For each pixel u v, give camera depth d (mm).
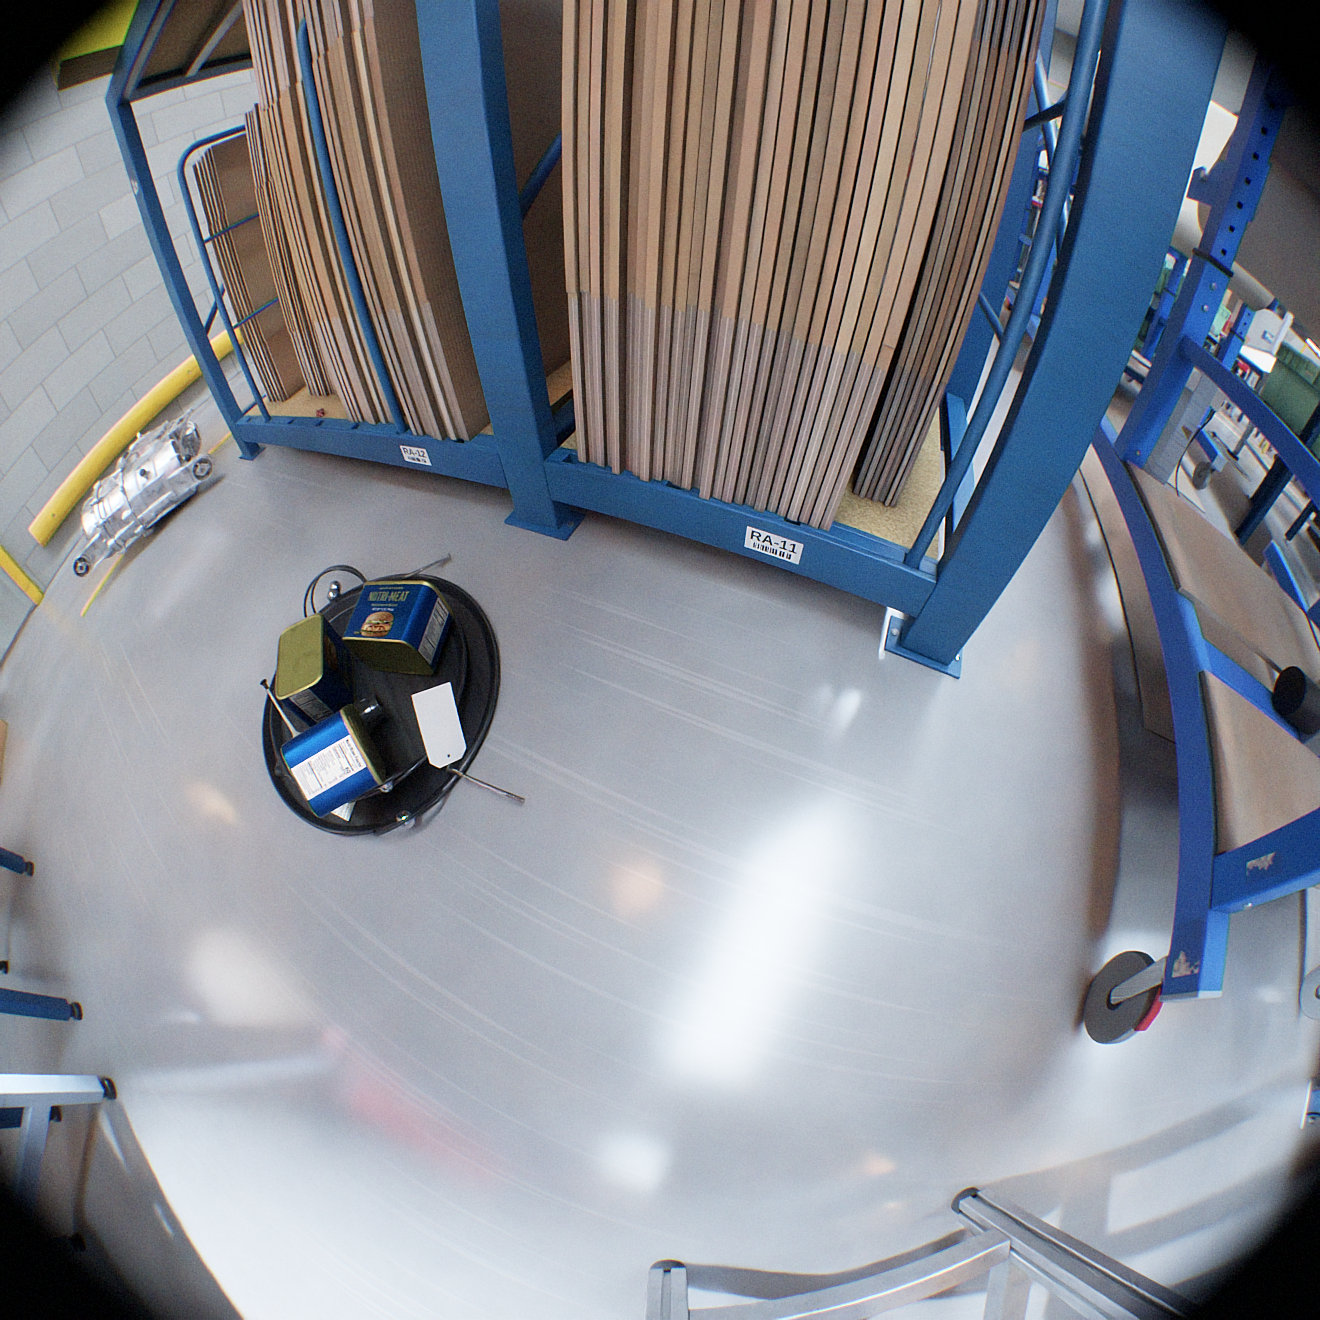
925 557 536
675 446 559
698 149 255
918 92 137
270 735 570
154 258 777
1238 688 338
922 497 599
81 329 612
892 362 506
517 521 770
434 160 336
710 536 628
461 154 280
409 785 543
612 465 607
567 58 181
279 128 228
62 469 837
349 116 225
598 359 490
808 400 433
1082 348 232
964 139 185
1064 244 185
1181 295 294
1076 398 269
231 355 1578
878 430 507
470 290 438
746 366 426
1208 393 590
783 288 344
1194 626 387
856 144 203
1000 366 301
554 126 441
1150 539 495
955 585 503
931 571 524
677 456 564
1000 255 502
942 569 505
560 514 739
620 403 527
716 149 247
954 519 576
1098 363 231
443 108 227
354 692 584
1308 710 232
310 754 395
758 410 465
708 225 316
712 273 357
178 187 620
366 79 182
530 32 254
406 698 584
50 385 587
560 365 807
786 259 319
